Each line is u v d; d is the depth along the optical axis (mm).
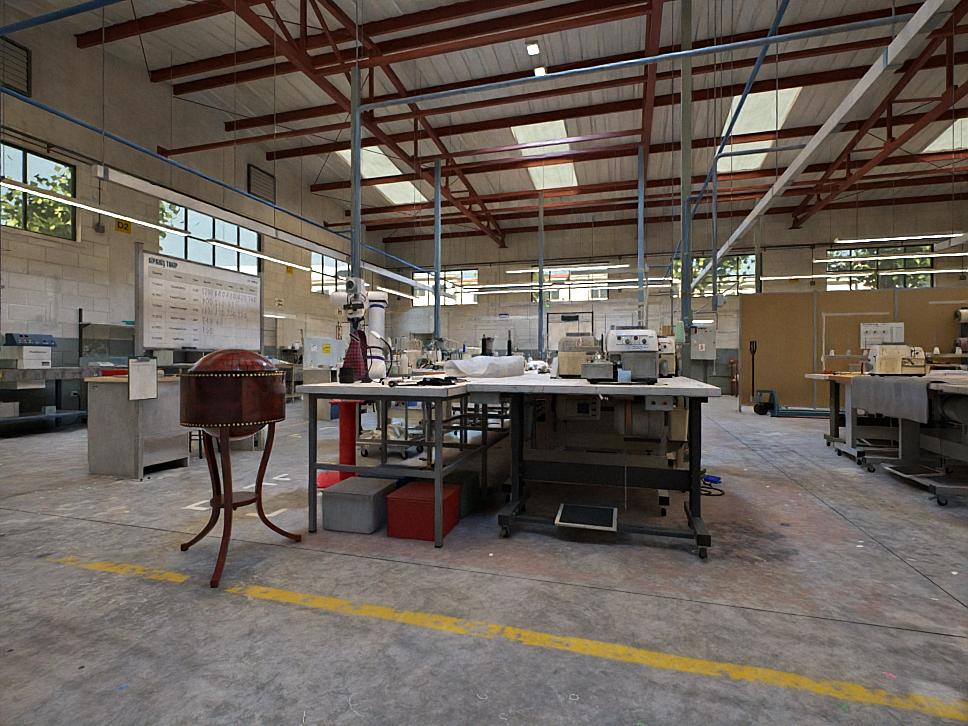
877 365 4275
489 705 1276
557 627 1648
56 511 2887
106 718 1228
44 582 1972
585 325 11174
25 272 6230
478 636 1594
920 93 7783
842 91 7800
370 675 1396
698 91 7910
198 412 2010
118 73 7356
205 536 2486
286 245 10964
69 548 2325
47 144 6396
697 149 9618
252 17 4690
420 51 5216
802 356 8235
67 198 5646
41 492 3295
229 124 9262
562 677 1389
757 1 6197
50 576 2026
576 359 3154
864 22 1718
